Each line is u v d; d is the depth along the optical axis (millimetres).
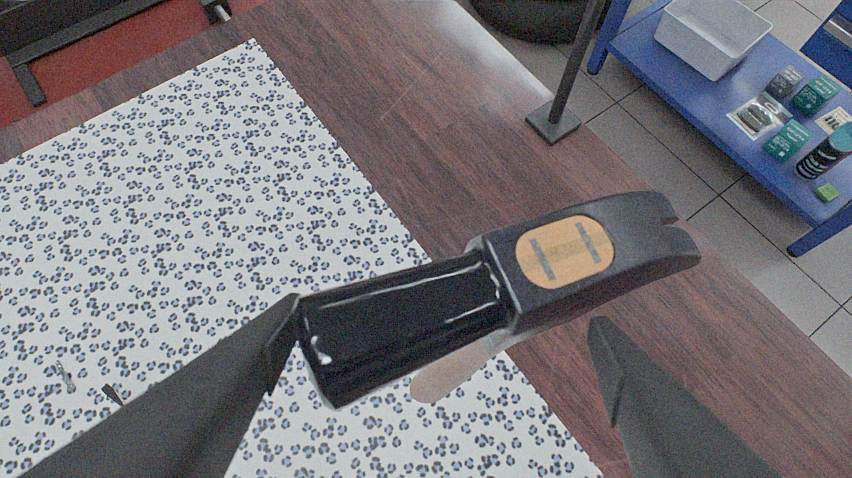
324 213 767
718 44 1779
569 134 829
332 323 115
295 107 847
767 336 696
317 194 780
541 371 675
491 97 858
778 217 1700
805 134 1533
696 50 1686
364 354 114
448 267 127
